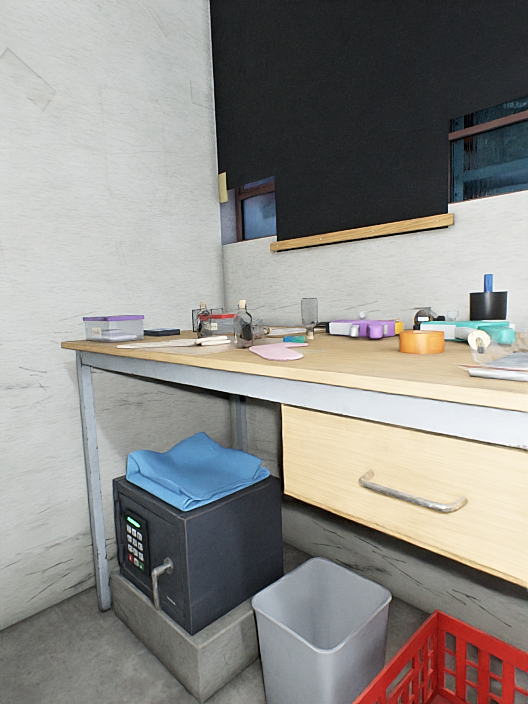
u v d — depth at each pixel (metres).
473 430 0.516
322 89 1.414
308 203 1.504
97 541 1.381
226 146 1.763
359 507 0.645
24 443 1.368
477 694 0.999
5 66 1.278
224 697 1.091
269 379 0.751
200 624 1.107
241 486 1.221
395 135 1.256
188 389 1.780
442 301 1.215
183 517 1.071
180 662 1.121
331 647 1.130
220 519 1.133
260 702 1.074
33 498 1.395
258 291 1.727
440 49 1.144
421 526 0.577
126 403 1.597
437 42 1.148
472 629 0.989
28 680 1.164
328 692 0.859
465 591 1.257
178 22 1.659
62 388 1.438
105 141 1.492
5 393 1.324
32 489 1.391
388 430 0.597
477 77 1.090
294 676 0.911
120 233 1.546
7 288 1.313
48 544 1.434
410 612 1.356
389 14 1.230
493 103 1.070
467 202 1.141
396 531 0.605
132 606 1.292
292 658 0.906
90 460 1.351
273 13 1.522
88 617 1.390
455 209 1.164
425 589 1.347
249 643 1.174
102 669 1.189
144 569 1.219
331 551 1.602
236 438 1.924
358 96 1.325
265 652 0.970
